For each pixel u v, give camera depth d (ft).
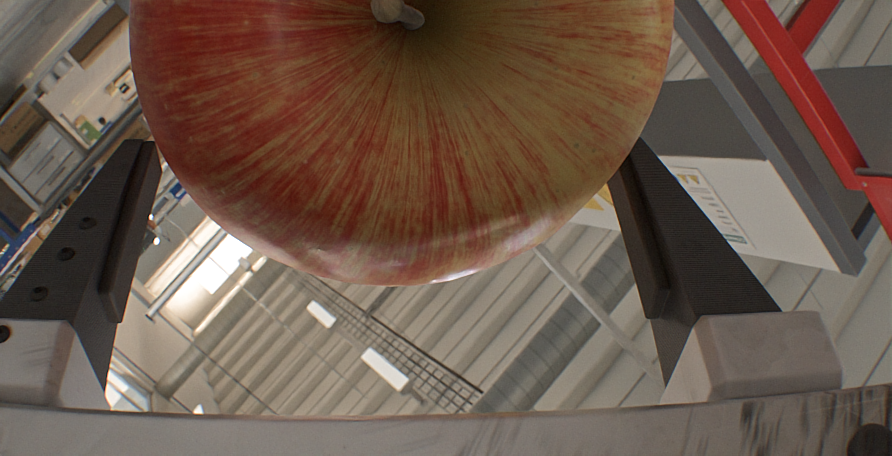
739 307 0.316
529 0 0.298
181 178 0.333
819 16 3.244
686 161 4.161
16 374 0.268
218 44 0.272
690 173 4.218
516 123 0.305
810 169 3.478
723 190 4.101
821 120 3.247
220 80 0.275
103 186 0.365
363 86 0.302
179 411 42.495
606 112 0.307
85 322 0.311
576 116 0.305
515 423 0.238
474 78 0.313
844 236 3.604
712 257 0.340
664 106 6.547
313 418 0.238
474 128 0.306
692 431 0.237
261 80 0.278
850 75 4.823
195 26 0.272
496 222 0.313
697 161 4.069
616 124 0.312
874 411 0.241
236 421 0.234
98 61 28.638
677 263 0.336
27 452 0.220
